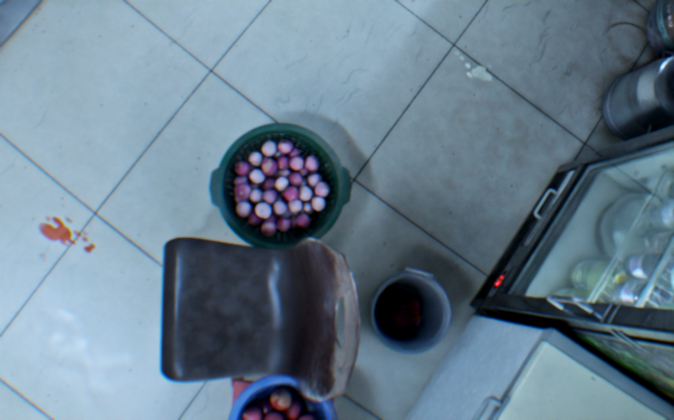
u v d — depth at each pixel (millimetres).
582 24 3247
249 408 2216
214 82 2728
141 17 2703
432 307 2665
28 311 2319
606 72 3222
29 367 2271
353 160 2812
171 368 2067
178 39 2726
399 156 2869
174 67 2696
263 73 2793
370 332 2663
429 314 2683
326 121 2820
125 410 2333
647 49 3310
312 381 1953
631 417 2007
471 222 2885
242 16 2823
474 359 2385
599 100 3179
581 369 2004
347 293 1898
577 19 3246
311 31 2891
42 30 2576
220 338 2142
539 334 2096
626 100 2982
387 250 2762
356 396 2586
